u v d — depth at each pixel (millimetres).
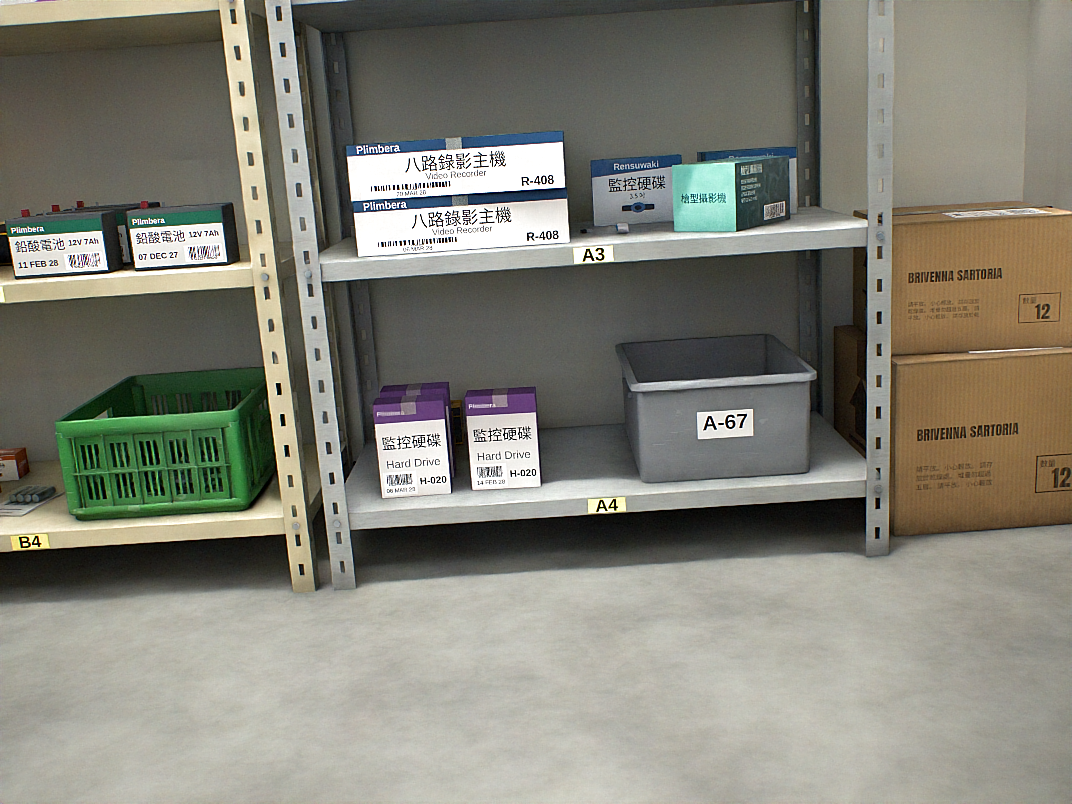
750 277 2148
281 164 2093
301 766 1291
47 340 2172
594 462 1946
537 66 2053
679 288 2153
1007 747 1233
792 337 2177
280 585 1832
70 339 2172
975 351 1828
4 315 2160
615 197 1964
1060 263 1784
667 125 2079
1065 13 1898
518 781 1232
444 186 1688
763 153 1936
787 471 1805
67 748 1365
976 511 1852
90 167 2093
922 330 1829
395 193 1693
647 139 2085
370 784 1246
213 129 2077
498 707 1395
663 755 1264
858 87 2064
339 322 2166
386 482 1819
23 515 1865
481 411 1804
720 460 1800
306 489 1780
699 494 1763
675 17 2033
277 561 1939
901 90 2066
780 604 1634
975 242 1787
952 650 1461
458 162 1679
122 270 1763
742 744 1275
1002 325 1816
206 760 1318
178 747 1351
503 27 2036
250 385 2113
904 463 1829
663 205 1965
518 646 1557
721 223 1719
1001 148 2092
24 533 1776
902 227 1791
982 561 1737
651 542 1910
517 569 1832
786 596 1659
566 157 2093
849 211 2119
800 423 1785
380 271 1677
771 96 2067
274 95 2063
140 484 1795
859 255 2039
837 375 2132
